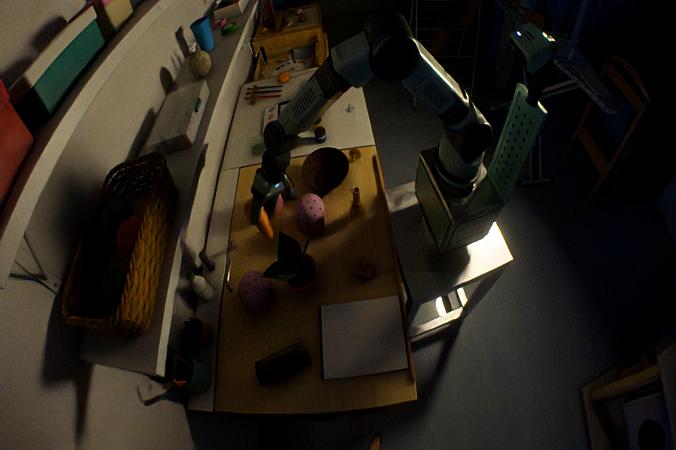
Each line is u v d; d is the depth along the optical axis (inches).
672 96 65.49
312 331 29.86
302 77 55.55
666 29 52.33
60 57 8.97
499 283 58.07
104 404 15.45
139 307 13.78
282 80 54.62
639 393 26.24
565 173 70.42
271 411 25.90
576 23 74.13
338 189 39.22
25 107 8.00
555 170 71.56
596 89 38.71
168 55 29.63
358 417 49.26
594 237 57.93
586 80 40.39
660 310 40.82
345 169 39.40
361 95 49.70
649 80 62.83
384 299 30.16
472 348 52.21
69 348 13.36
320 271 33.38
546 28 52.18
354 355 27.57
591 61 82.50
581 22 71.04
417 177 37.03
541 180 69.22
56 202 13.77
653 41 57.94
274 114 49.17
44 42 11.31
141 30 13.65
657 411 18.86
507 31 76.65
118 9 13.37
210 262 34.38
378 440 43.77
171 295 16.36
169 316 15.77
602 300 49.03
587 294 51.08
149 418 20.41
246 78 62.71
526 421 41.78
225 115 49.01
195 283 29.99
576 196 65.61
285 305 31.76
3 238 5.17
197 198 36.93
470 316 55.72
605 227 58.47
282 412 25.77
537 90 18.85
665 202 51.31
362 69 19.44
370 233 35.07
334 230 35.98
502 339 51.67
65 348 12.98
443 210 30.76
